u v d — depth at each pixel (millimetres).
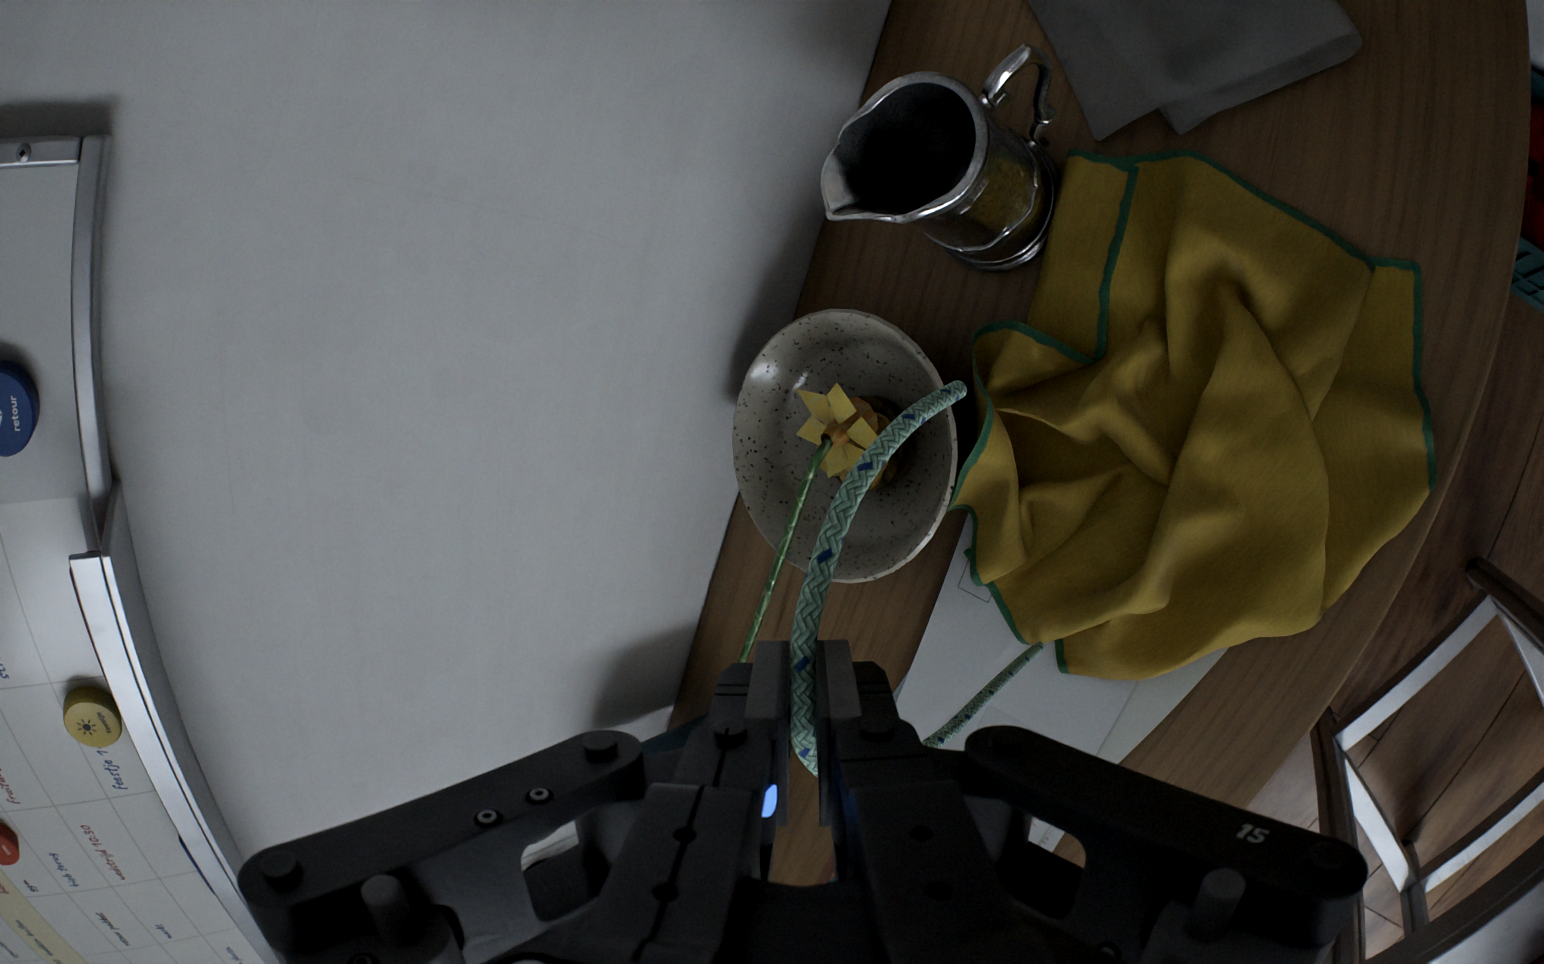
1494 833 367
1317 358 183
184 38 106
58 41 71
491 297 235
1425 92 134
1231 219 198
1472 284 136
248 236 154
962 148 281
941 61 291
